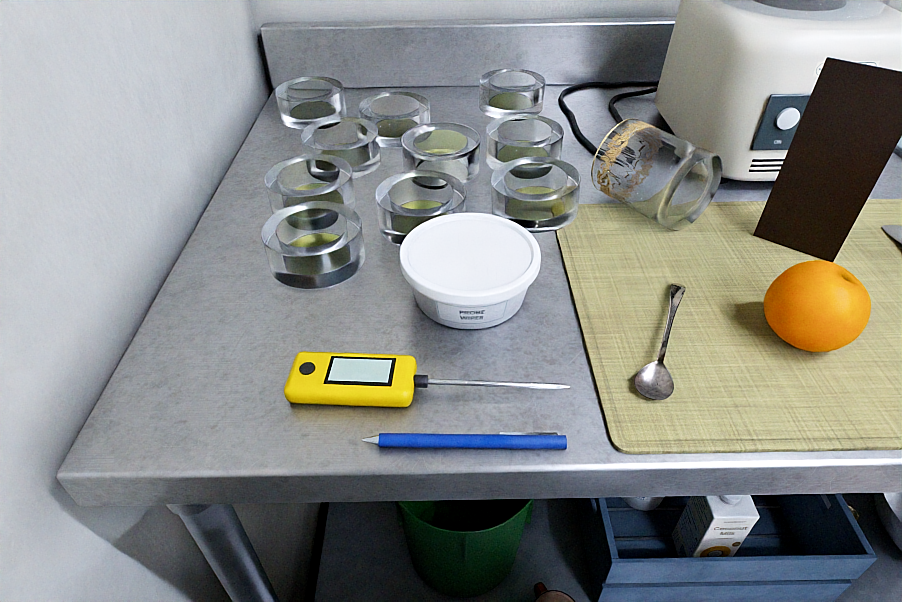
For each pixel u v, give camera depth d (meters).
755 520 0.902
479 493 0.407
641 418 0.414
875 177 0.489
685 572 0.896
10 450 0.372
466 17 0.860
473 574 0.926
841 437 0.400
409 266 0.478
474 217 0.534
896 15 0.592
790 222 0.551
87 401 0.451
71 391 0.432
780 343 0.468
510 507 1.076
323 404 0.427
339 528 1.098
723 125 0.620
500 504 1.108
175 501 0.409
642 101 0.846
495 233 0.517
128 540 0.505
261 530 0.856
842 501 0.944
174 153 0.602
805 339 0.434
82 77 0.451
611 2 0.849
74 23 0.443
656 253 0.561
